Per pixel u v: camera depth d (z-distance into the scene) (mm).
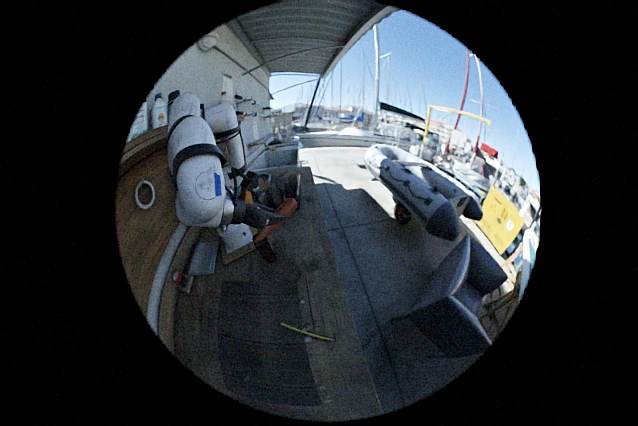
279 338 208
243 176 204
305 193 746
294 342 204
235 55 371
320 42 655
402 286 1031
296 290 328
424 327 435
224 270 345
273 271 373
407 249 1387
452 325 258
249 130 1209
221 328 180
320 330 239
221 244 416
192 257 348
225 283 306
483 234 1354
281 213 327
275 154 1727
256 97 1237
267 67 1220
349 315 272
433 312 388
